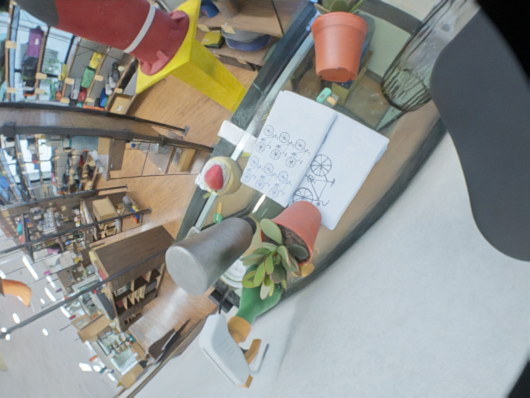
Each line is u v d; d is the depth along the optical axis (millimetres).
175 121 1448
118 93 1275
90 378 2211
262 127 257
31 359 715
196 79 407
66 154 1803
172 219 1833
